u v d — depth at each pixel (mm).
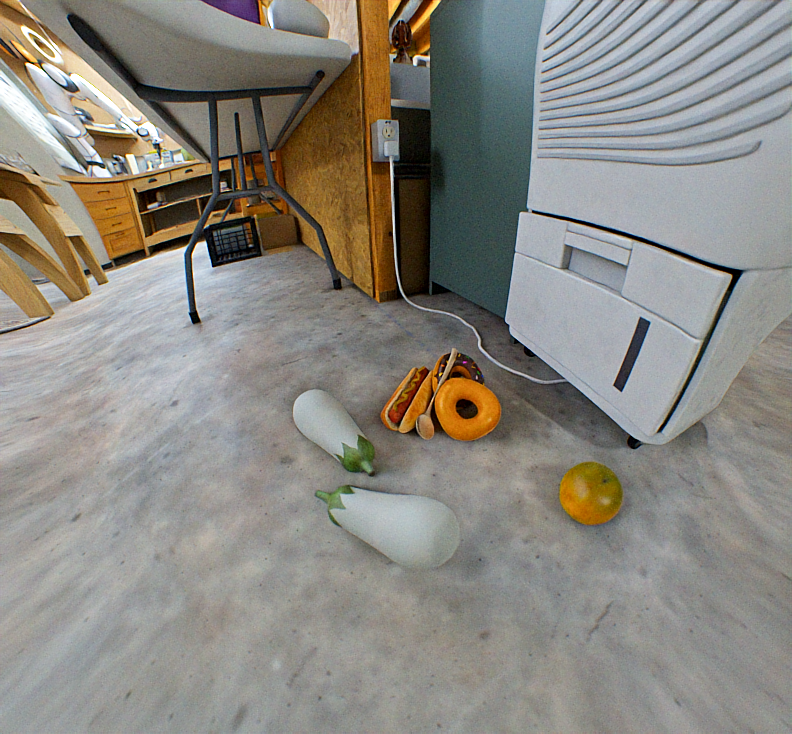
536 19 350
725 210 194
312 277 1208
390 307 901
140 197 2466
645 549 278
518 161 512
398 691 189
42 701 190
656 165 238
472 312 859
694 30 195
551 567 285
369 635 237
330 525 342
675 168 221
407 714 174
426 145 918
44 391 566
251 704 176
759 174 176
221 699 178
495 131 528
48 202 1331
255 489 381
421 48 2945
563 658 199
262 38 447
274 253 1703
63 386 586
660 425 325
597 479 307
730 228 195
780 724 178
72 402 527
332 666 207
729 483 327
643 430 339
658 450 405
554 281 456
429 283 971
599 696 176
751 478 329
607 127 275
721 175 191
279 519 345
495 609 254
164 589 245
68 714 183
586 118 297
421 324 797
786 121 167
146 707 179
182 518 330
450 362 495
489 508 356
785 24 168
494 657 211
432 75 605
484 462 418
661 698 176
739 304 216
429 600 267
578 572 274
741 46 179
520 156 503
